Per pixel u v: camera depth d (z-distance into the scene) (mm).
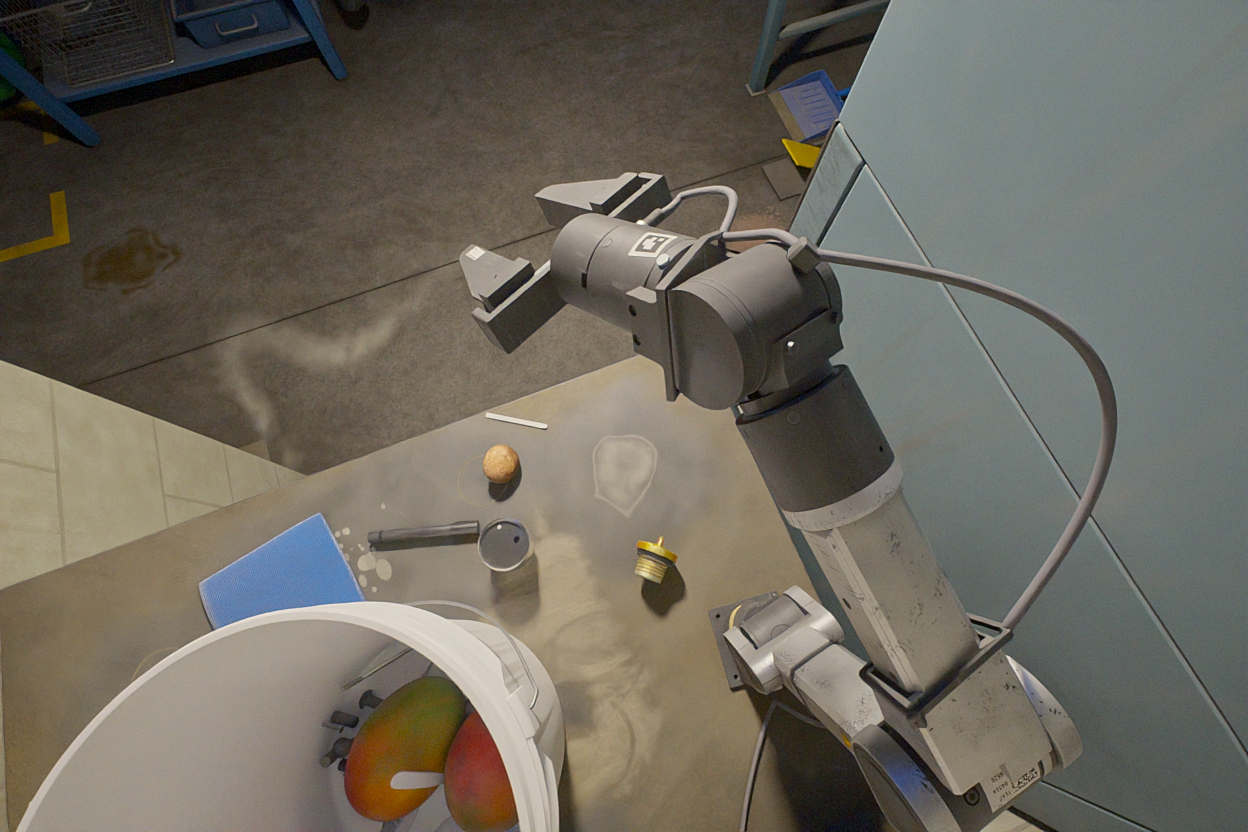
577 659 688
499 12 2248
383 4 2247
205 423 1705
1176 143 241
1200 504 284
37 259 1874
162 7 2003
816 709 454
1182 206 246
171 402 1725
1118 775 405
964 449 436
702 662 688
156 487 1032
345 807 632
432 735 567
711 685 680
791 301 243
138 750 391
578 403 790
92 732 347
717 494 752
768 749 660
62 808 350
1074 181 285
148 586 708
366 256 1892
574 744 659
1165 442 289
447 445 769
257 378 1752
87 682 675
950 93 336
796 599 572
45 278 1853
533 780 371
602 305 309
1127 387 297
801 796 645
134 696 357
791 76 2160
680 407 789
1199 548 292
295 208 1949
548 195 409
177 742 425
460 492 749
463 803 536
